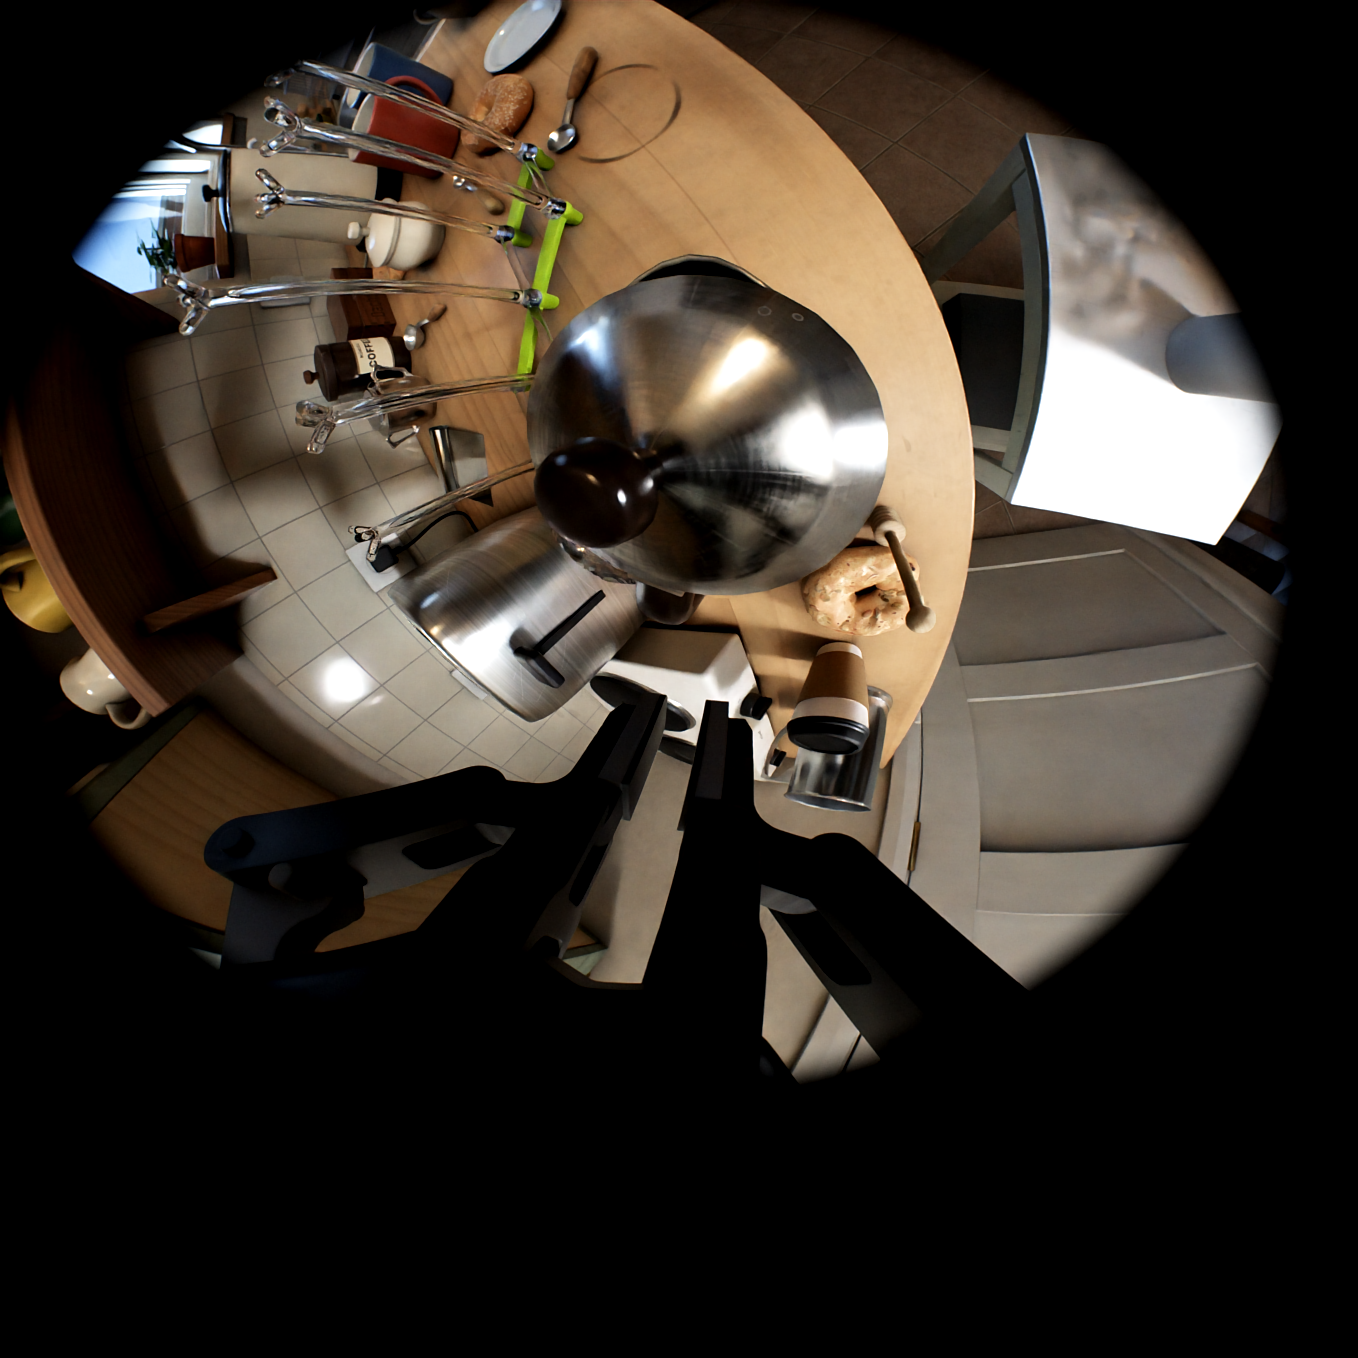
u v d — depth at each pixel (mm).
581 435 50
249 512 195
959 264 284
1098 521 343
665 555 59
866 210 55
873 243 67
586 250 133
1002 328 229
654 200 93
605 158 75
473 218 133
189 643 87
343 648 275
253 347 160
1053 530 470
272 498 221
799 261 93
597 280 147
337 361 211
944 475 119
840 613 182
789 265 97
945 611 156
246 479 190
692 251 112
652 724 61
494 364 236
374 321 240
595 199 101
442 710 362
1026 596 411
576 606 208
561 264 146
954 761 244
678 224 101
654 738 63
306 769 171
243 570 184
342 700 250
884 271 75
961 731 282
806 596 193
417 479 401
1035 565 452
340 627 279
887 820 216
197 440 127
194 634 98
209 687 115
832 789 155
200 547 139
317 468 273
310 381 209
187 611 86
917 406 110
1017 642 346
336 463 296
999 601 461
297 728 188
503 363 230
